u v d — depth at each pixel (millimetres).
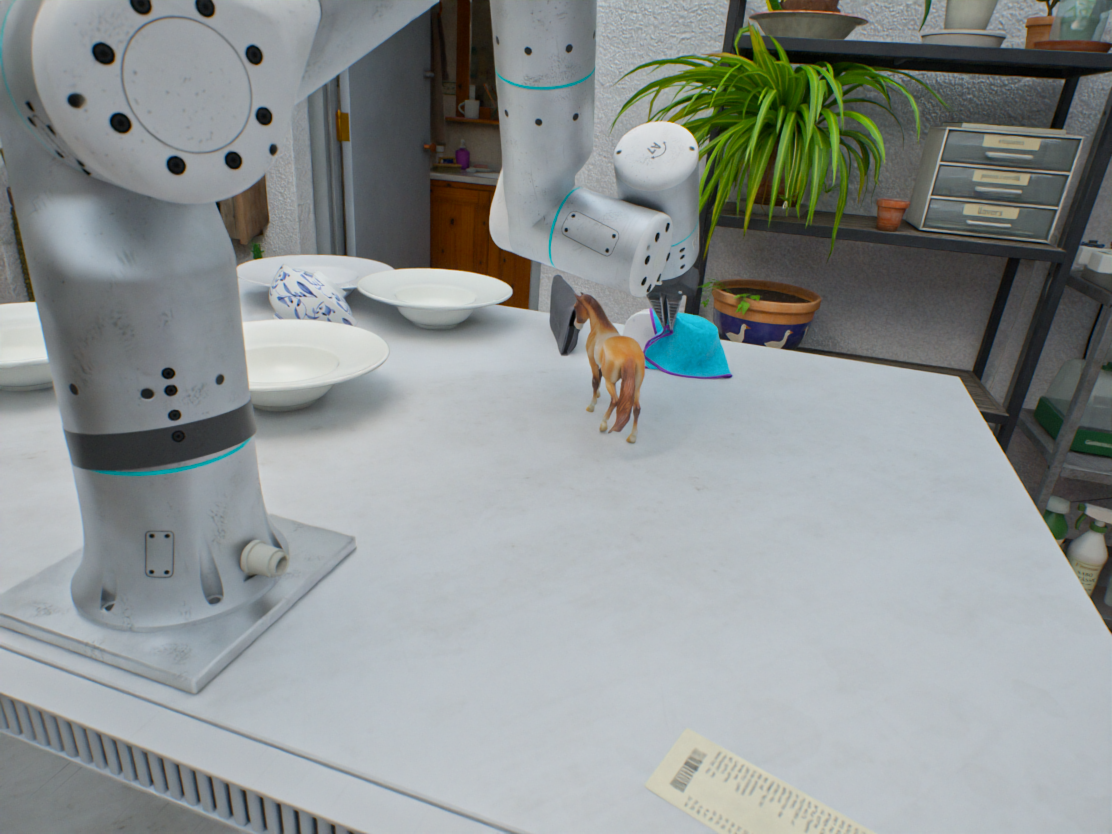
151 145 365
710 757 469
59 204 439
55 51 331
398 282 1371
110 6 335
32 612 531
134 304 448
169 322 462
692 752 472
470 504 745
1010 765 481
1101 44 1410
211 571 540
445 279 1417
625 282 824
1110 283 1599
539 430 929
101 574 524
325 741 460
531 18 664
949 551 726
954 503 823
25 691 484
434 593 606
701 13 1872
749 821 428
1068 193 1803
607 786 444
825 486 840
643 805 434
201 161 384
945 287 1956
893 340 2041
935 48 1459
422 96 2971
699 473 848
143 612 520
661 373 1170
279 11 390
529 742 471
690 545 703
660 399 1062
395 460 823
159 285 451
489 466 826
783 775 461
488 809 424
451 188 3674
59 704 476
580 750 468
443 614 582
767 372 1214
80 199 441
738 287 1999
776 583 654
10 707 488
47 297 448
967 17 1540
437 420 935
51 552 621
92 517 512
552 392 1057
